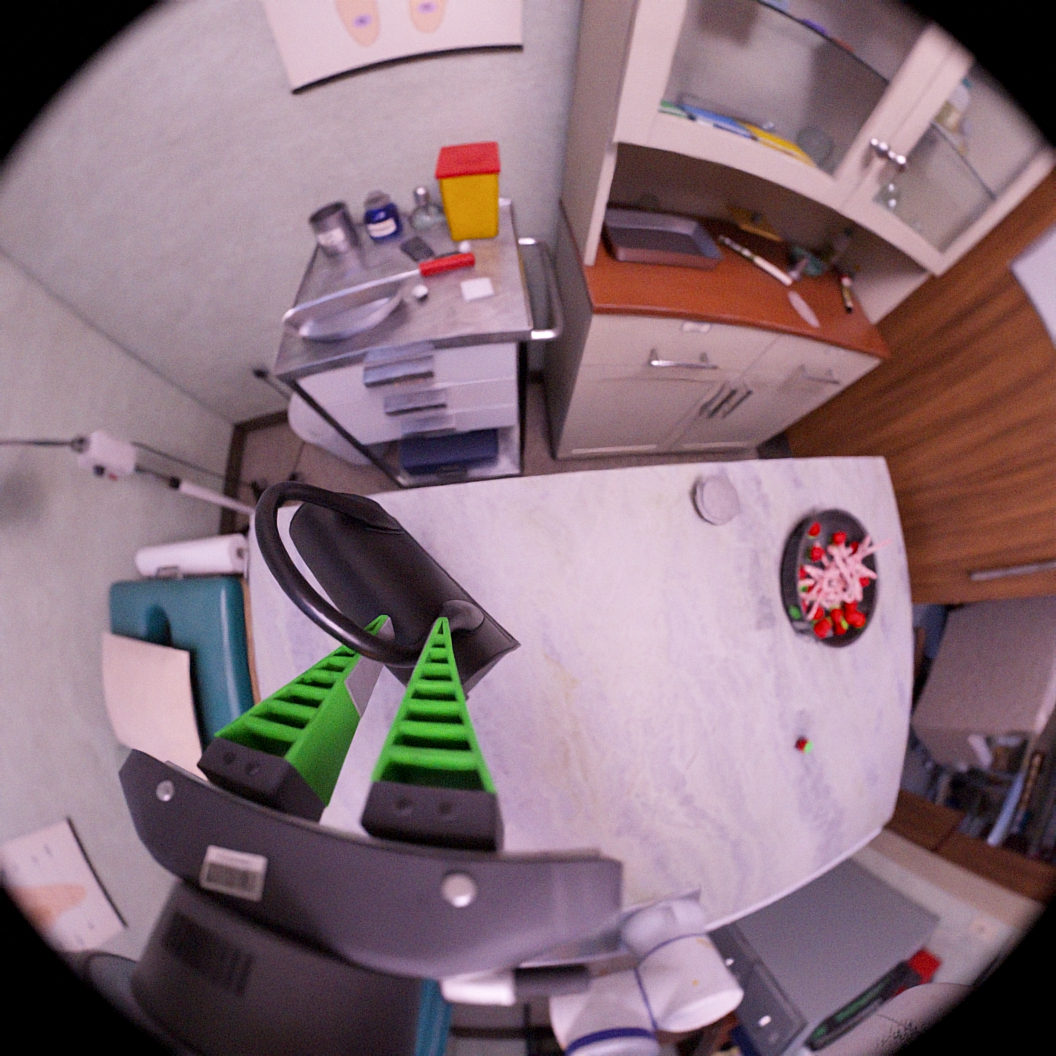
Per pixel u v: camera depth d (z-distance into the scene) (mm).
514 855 56
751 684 558
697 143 266
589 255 519
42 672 251
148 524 769
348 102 277
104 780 323
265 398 1165
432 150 437
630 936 386
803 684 557
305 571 574
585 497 617
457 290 521
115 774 374
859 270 531
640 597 586
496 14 156
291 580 107
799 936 391
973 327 314
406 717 91
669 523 613
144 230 297
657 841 490
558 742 533
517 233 543
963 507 462
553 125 408
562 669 559
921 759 1088
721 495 590
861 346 559
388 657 119
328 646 550
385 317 507
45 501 338
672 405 937
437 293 519
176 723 424
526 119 391
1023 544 274
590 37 182
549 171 524
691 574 596
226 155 266
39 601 293
